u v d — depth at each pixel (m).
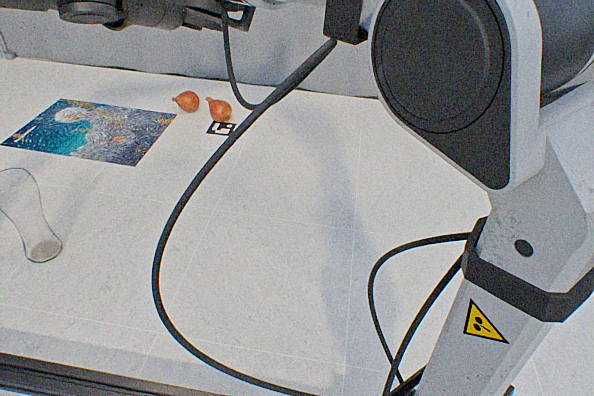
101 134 0.878
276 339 0.536
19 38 1.121
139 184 0.760
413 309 0.582
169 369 0.498
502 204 0.165
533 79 0.129
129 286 0.587
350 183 0.795
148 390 0.448
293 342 0.534
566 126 0.147
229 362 0.509
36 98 0.982
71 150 0.829
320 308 0.576
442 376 0.236
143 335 0.530
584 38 0.149
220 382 0.489
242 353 0.519
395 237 0.690
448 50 0.137
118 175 0.777
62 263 0.611
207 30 1.034
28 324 0.532
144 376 0.489
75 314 0.547
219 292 0.588
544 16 0.131
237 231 0.682
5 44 1.132
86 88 1.033
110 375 0.458
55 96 0.994
